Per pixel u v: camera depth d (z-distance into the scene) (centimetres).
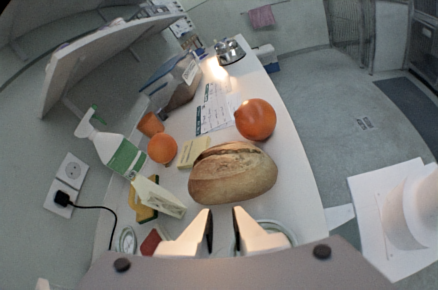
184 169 33.7
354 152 94.9
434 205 5.6
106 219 34.4
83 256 24.0
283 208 20.1
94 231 30.3
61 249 19.0
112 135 33.7
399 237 10.7
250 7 149.9
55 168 23.8
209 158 20.4
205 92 51.1
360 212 18.9
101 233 31.2
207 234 7.9
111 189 39.1
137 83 60.3
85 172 32.2
